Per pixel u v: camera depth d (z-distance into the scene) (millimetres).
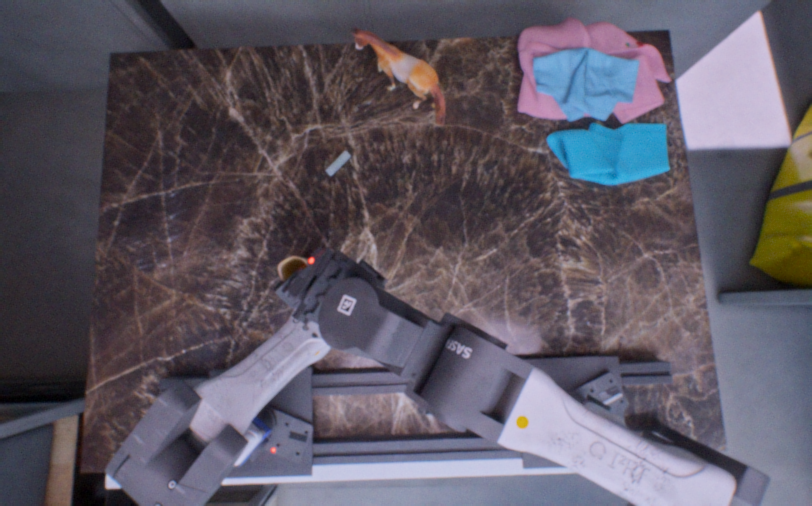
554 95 893
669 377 781
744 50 1731
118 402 827
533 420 318
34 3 1146
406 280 854
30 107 1736
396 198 879
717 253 1613
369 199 880
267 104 913
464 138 896
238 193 885
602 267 853
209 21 1233
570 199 874
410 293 850
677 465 319
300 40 1330
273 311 849
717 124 1687
